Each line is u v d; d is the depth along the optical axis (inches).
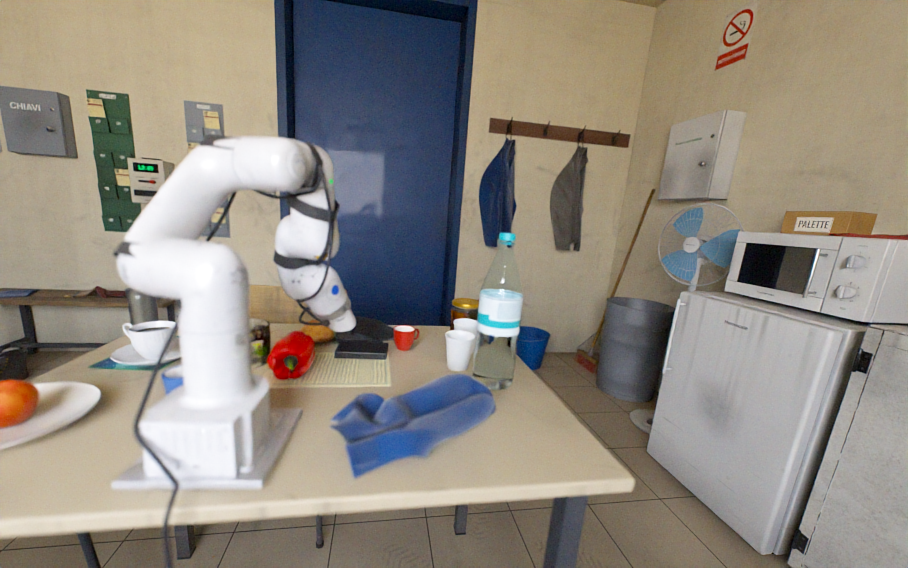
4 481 16.73
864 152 57.22
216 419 17.02
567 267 115.91
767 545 47.08
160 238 18.21
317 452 20.19
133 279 17.60
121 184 89.92
